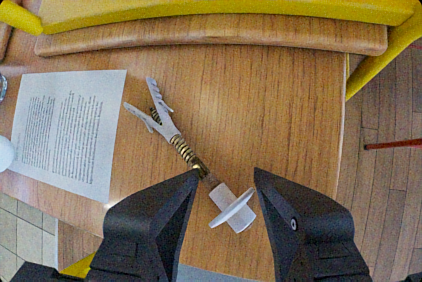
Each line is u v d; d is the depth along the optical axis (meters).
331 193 0.141
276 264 0.095
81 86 0.196
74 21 0.169
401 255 0.714
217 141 0.162
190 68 0.171
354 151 0.796
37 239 1.144
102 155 0.184
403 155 0.744
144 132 0.176
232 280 0.627
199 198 0.162
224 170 0.160
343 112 0.144
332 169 0.142
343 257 0.058
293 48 0.154
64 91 0.202
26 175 0.209
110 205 0.180
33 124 0.211
